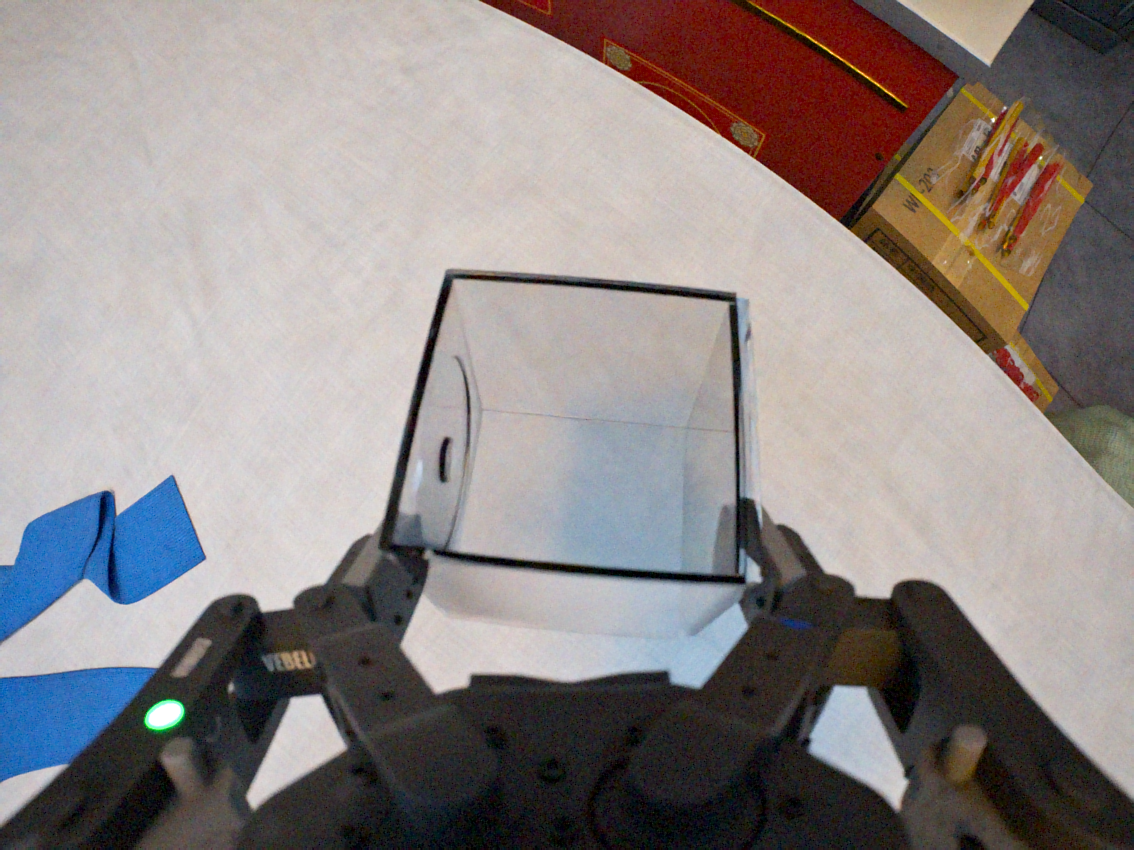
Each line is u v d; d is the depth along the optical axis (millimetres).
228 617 97
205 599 399
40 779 374
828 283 440
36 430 414
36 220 443
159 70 467
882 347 434
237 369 424
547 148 452
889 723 95
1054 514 417
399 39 469
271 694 101
